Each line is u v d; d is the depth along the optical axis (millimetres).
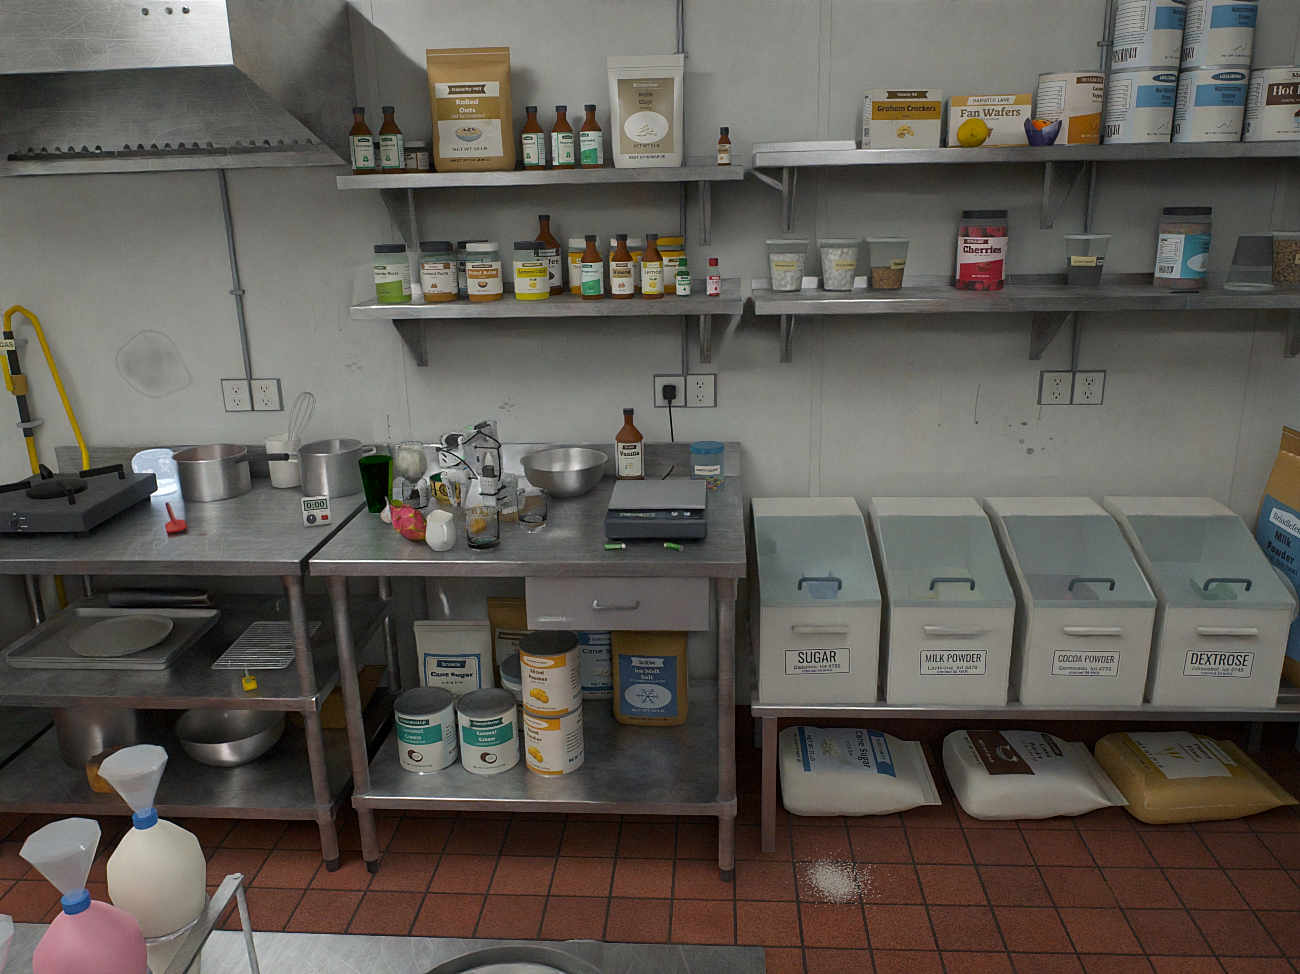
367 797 2604
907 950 2375
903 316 2854
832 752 2931
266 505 2812
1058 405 2899
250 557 2418
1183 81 2520
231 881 1014
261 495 2905
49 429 3118
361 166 2590
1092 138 2530
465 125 2628
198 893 961
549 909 2535
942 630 2515
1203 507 2802
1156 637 2539
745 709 3238
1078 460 2942
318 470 2833
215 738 2929
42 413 3104
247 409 3045
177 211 2897
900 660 2565
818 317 2867
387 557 2398
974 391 2903
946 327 2855
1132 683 2543
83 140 2813
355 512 2761
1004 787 2780
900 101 2583
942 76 2665
